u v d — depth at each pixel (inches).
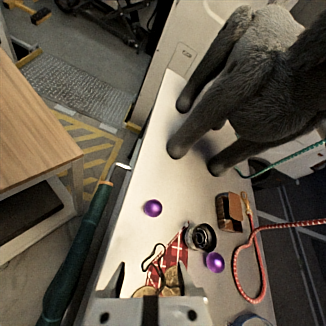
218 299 13.73
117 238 12.50
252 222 19.30
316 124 11.61
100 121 54.31
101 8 84.95
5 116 12.91
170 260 13.46
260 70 9.44
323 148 63.24
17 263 30.74
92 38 74.11
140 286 11.70
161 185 16.56
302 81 8.88
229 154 17.85
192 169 19.61
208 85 49.99
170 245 14.05
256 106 10.82
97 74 64.50
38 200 28.82
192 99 22.44
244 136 13.12
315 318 82.04
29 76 50.25
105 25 79.34
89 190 42.64
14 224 25.95
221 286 14.38
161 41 43.31
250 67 9.54
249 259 17.10
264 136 11.76
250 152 16.02
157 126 20.43
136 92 69.98
